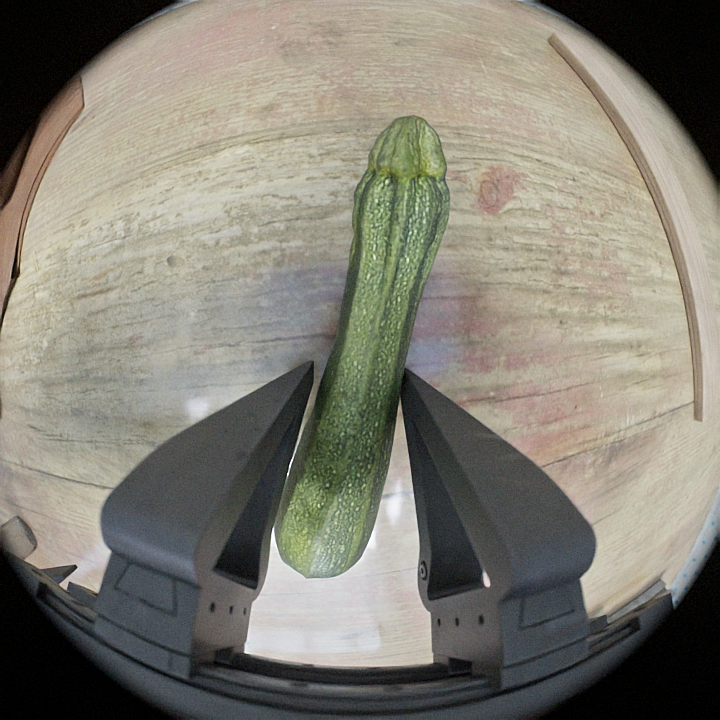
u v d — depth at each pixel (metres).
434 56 0.095
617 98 0.086
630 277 0.116
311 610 0.136
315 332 0.114
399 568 0.133
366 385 0.088
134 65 0.084
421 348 0.117
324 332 0.114
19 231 0.094
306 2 0.084
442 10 0.088
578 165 0.106
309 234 0.109
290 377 0.086
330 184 0.106
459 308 0.115
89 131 0.090
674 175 0.094
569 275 0.114
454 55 0.095
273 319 0.113
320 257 0.110
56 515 0.124
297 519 0.088
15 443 0.115
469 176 0.107
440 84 0.099
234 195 0.105
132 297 0.108
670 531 0.155
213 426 0.057
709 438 0.141
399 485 0.125
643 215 0.110
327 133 0.102
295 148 0.103
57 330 0.107
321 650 0.145
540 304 0.116
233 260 0.109
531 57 0.094
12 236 0.093
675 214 0.098
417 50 0.095
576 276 0.115
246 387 0.116
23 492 0.121
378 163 0.075
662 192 0.097
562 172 0.107
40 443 0.116
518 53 0.094
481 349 0.118
